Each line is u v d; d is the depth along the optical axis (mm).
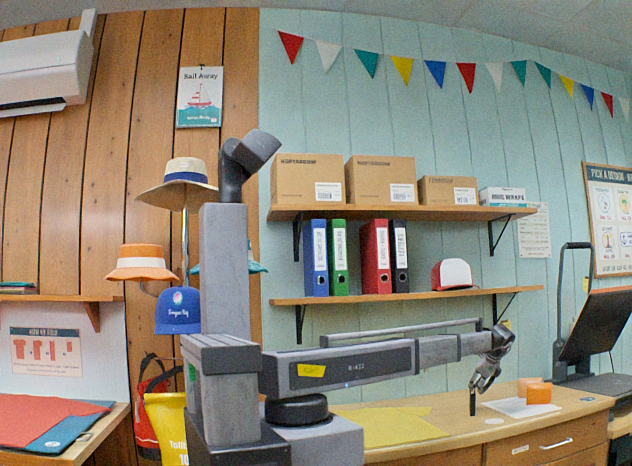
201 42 1956
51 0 1678
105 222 1797
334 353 1000
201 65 1893
